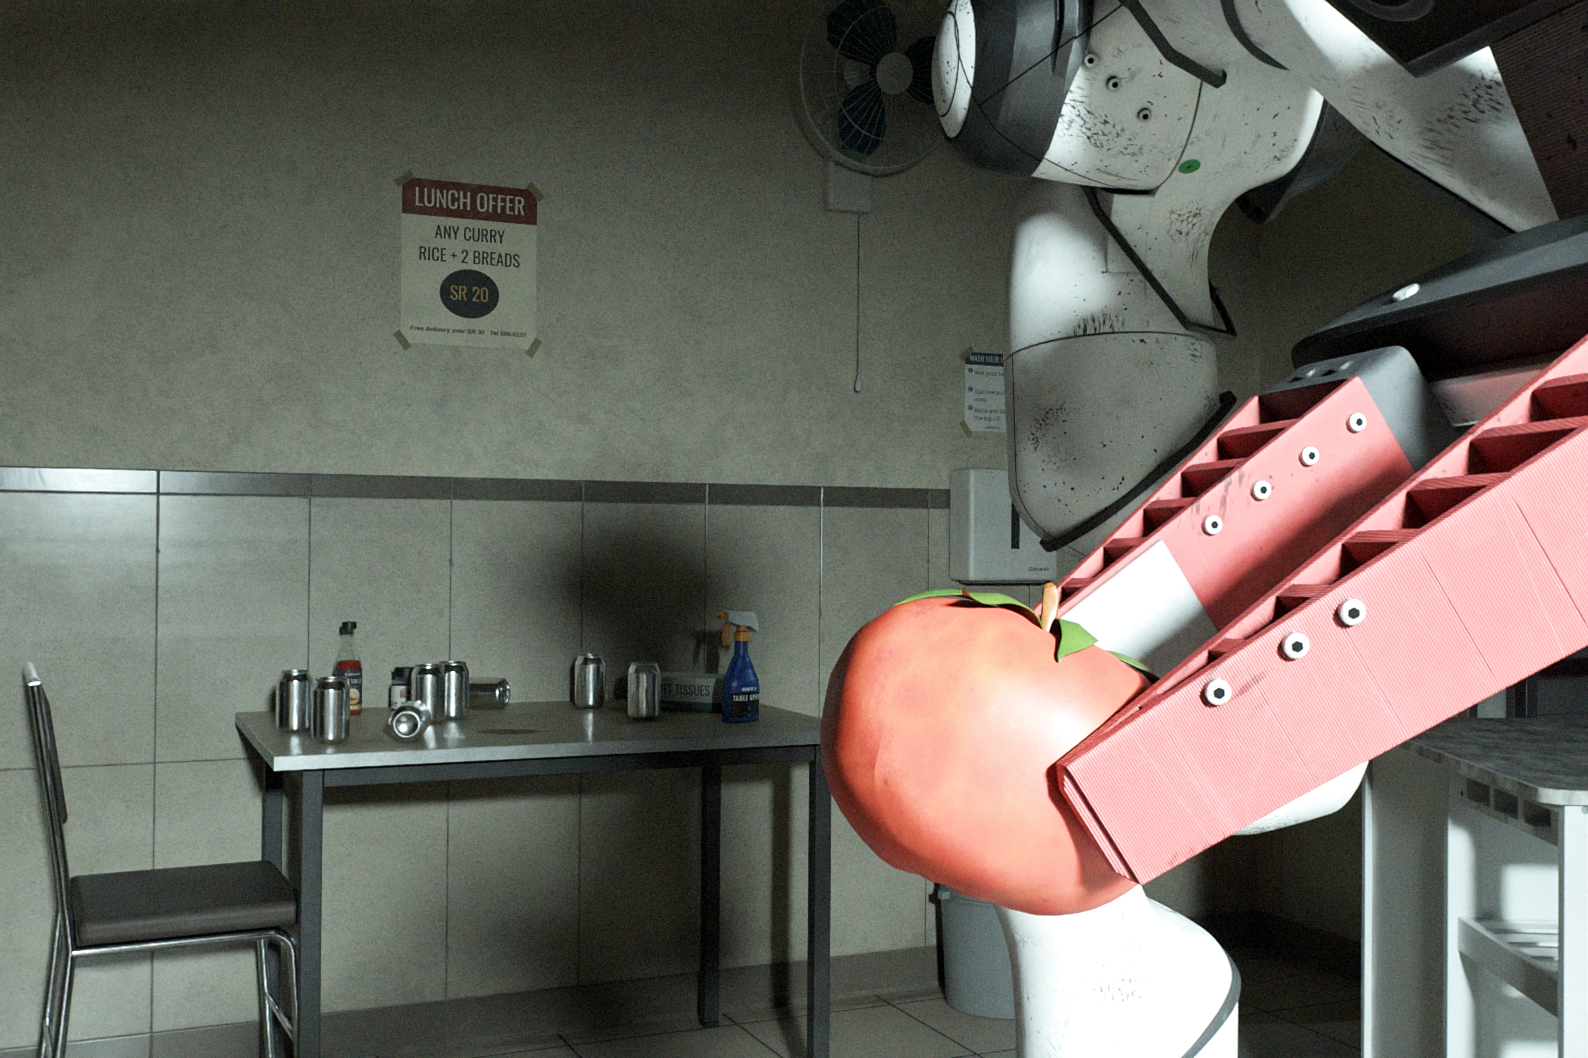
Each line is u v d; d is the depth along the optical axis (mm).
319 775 2689
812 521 3828
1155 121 724
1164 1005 751
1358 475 300
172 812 3230
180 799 3237
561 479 3571
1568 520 209
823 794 3078
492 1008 3500
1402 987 2266
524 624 3534
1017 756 222
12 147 3116
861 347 3885
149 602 3215
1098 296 783
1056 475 783
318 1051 2685
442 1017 3454
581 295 3592
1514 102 288
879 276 3907
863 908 3879
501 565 3513
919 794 225
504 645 3515
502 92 3520
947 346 3985
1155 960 749
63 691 3148
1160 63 709
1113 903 745
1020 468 806
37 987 3126
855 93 3611
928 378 3962
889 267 3918
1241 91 722
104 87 3185
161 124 3229
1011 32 705
